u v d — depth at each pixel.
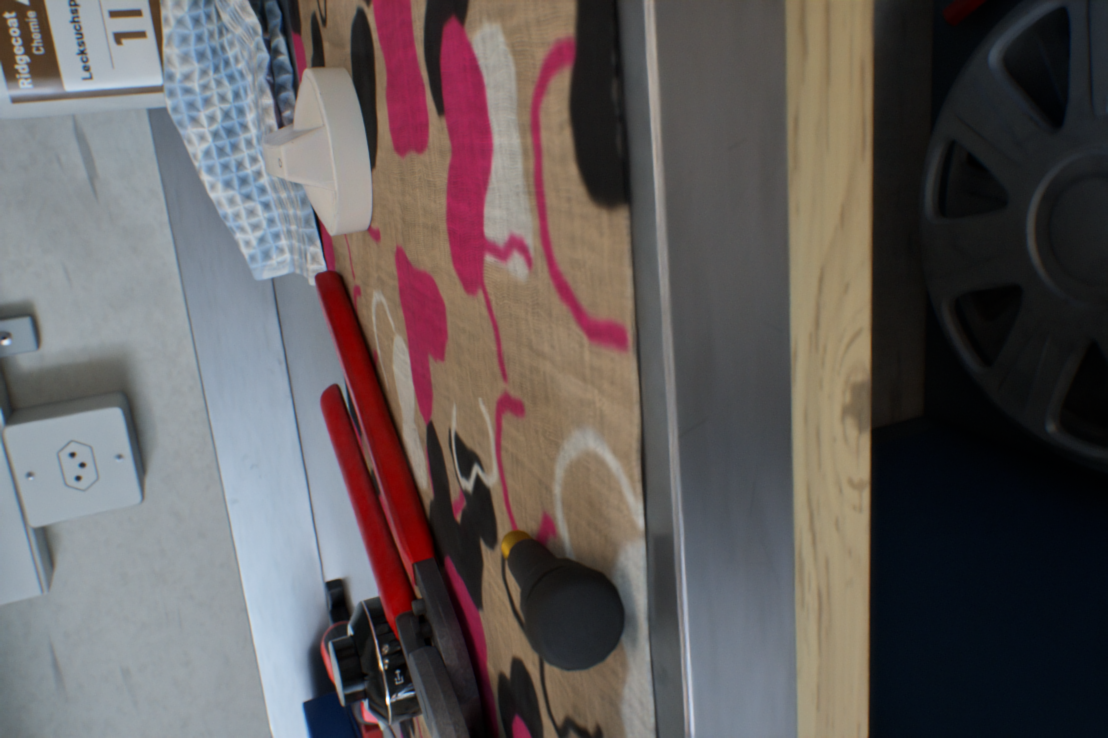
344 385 0.471
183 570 0.795
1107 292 0.714
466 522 0.270
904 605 0.671
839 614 0.164
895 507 0.825
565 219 0.161
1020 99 0.756
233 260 0.739
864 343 0.152
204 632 0.814
